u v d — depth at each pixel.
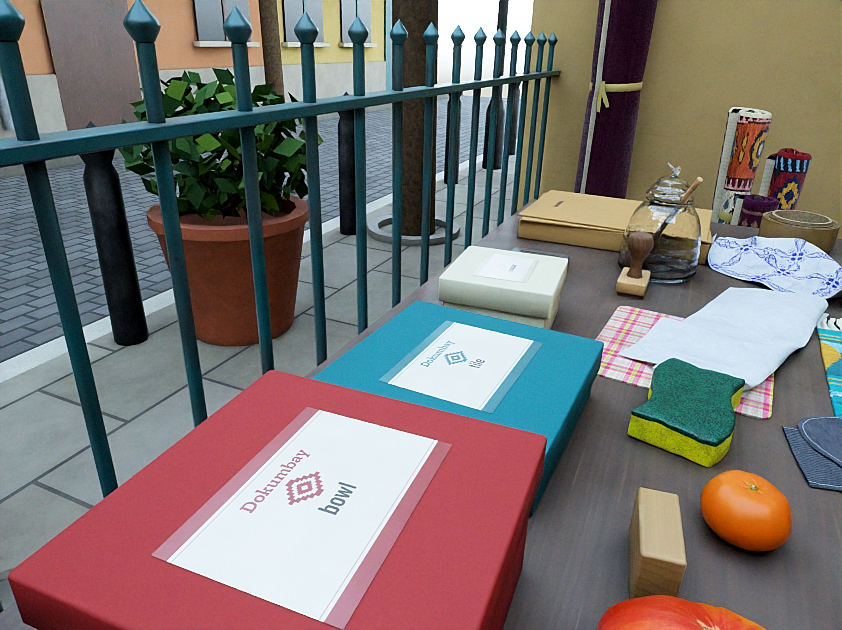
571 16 1.518
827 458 0.468
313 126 0.658
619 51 1.364
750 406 0.534
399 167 0.866
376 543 0.256
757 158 1.263
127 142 0.441
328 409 0.347
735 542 0.375
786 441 0.491
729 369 0.577
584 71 1.552
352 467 0.300
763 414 0.523
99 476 0.494
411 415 0.344
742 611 0.342
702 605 0.279
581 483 0.437
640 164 1.577
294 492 0.283
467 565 0.247
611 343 0.639
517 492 0.288
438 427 0.334
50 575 0.237
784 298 0.735
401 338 0.520
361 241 0.811
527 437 0.328
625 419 0.514
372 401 0.356
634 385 0.565
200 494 0.280
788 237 0.936
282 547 0.252
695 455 0.460
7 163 0.367
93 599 0.227
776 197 1.267
